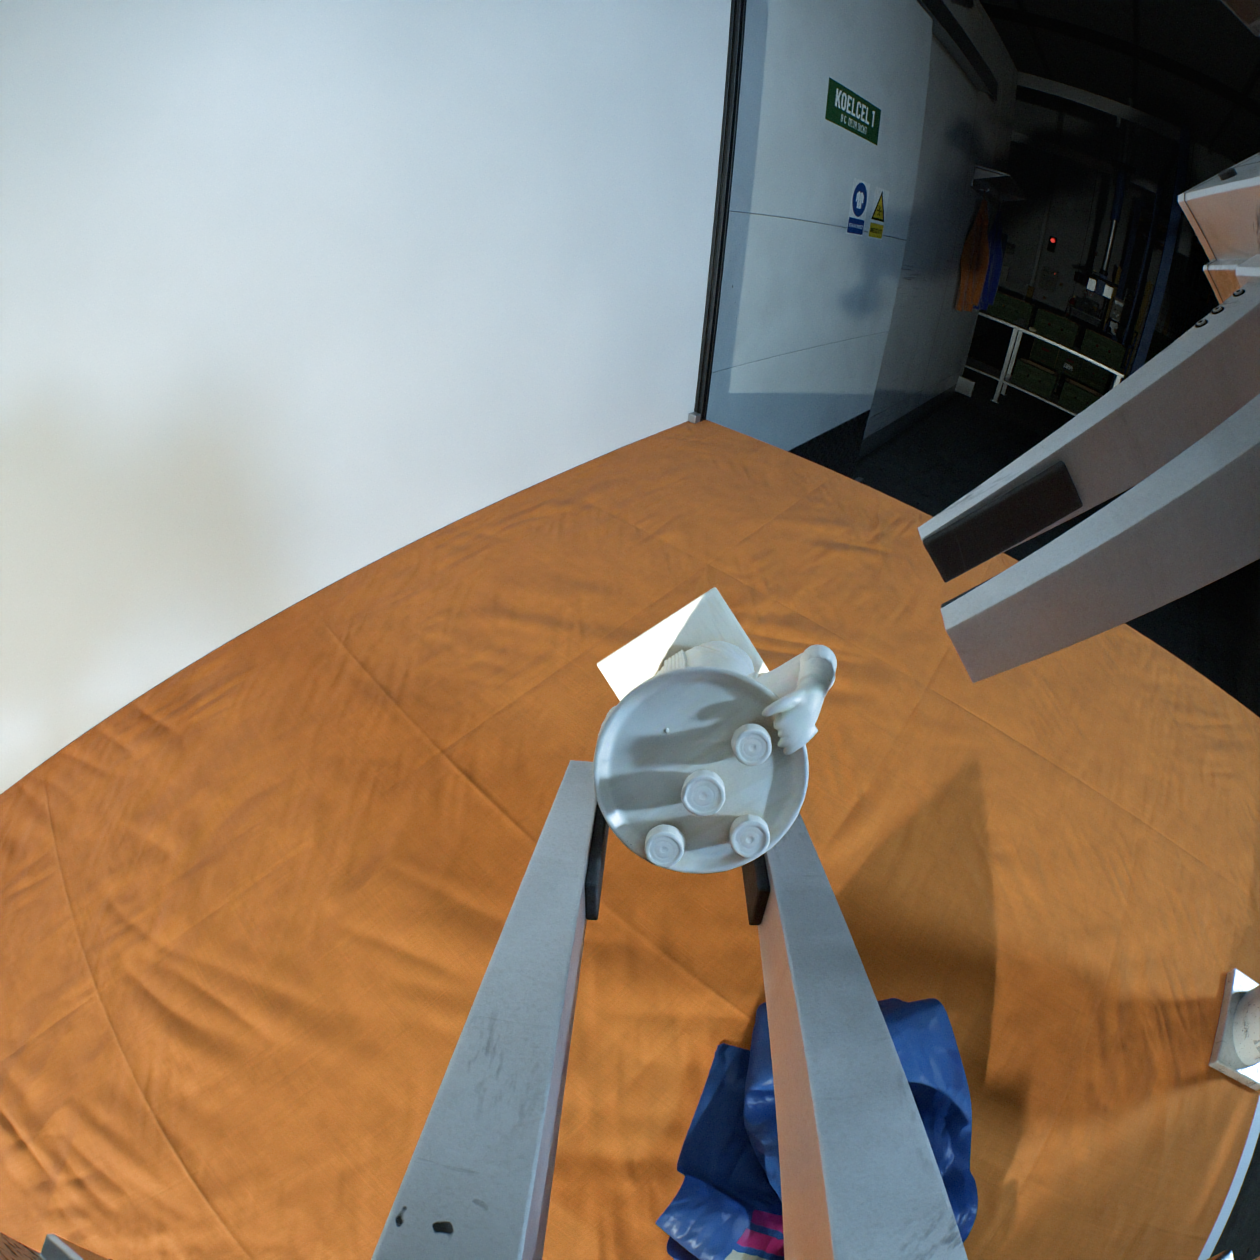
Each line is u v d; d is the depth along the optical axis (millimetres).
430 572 735
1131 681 637
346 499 667
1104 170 3681
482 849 458
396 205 507
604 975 384
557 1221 238
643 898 434
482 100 489
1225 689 1727
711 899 435
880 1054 52
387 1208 227
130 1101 225
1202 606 2219
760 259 1299
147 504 464
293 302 487
